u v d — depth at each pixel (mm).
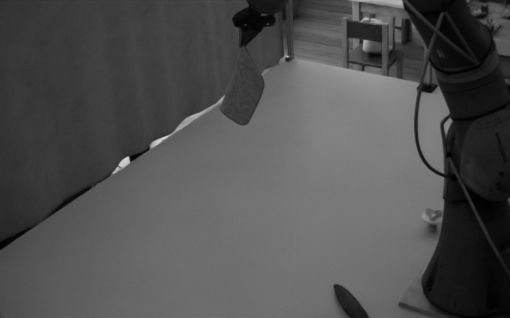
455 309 1717
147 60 2473
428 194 2210
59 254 2046
